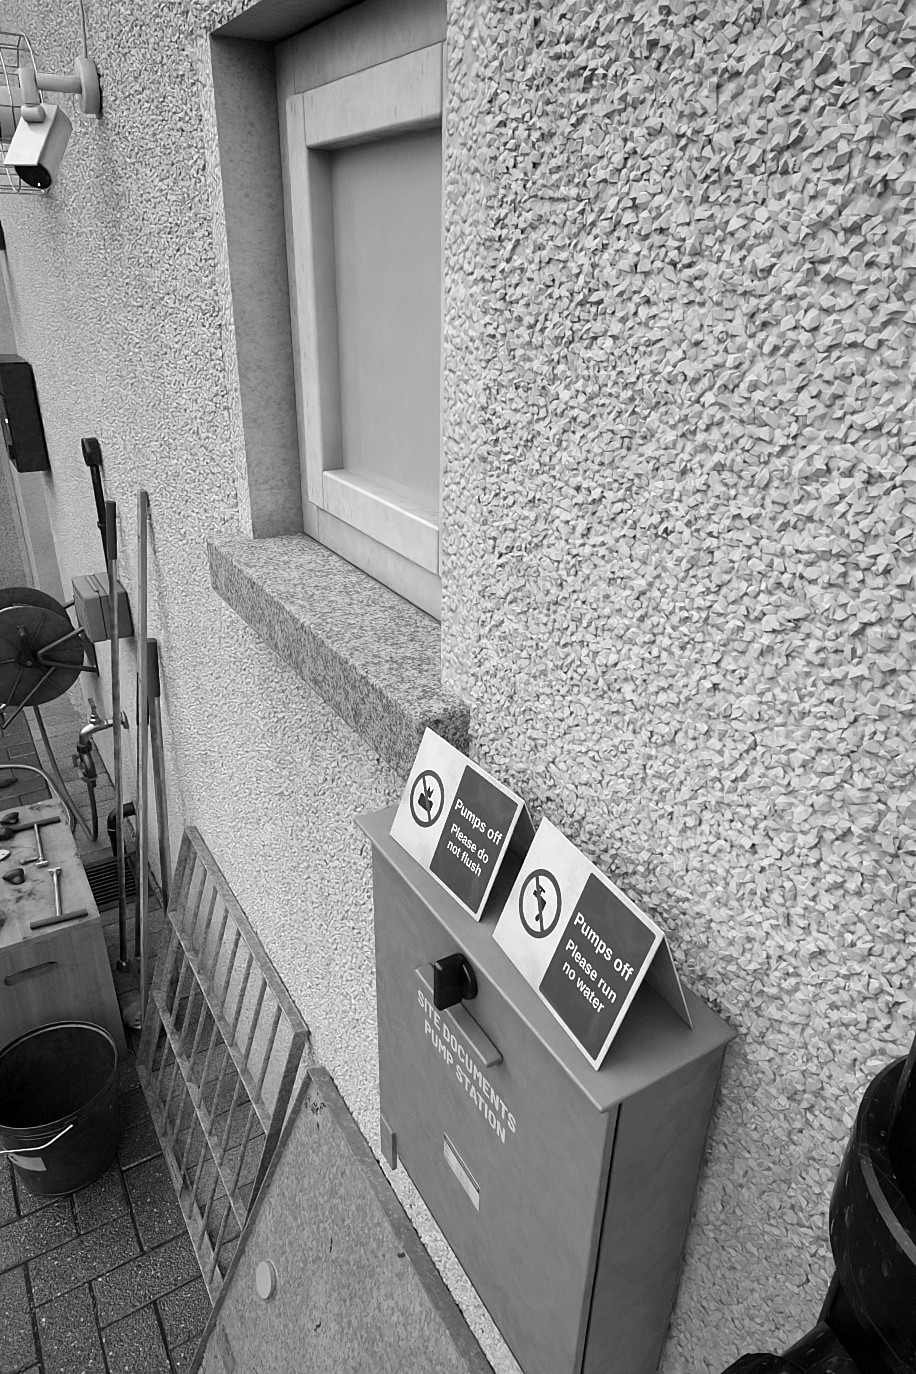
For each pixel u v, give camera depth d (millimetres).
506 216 557
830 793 432
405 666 807
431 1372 1085
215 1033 1735
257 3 807
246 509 1158
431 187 778
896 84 336
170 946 2038
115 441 1818
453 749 633
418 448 900
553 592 598
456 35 563
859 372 373
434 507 897
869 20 339
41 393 2677
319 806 1146
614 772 580
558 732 633
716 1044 504
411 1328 1127
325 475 1051
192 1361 1529
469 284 609
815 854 449
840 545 396
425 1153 762
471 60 555
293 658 960
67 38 1440
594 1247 535
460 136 582
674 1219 581
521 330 566
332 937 1230
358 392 992
